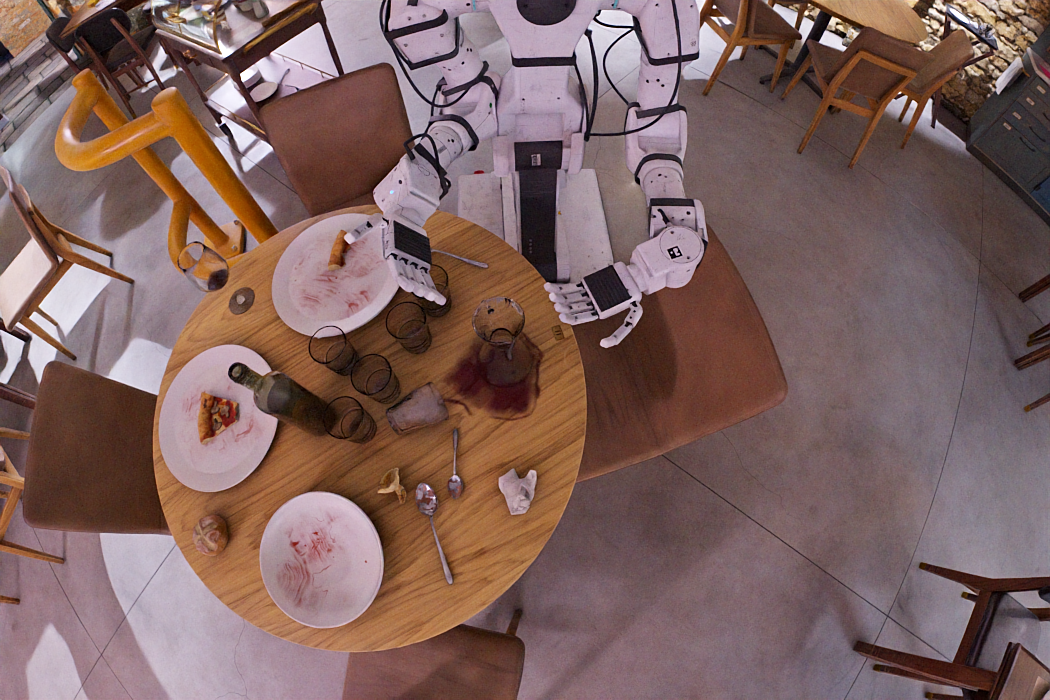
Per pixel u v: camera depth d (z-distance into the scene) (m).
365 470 0.804
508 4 0.607
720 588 1.391
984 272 1.921
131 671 1.183
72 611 1.237
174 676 1.203
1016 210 2.157
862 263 1.891
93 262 1.556
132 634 1.242
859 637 1.297
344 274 0.947
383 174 1.372
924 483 1.504
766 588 1.385
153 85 2.485
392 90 1.169
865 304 1.807
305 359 0.882
